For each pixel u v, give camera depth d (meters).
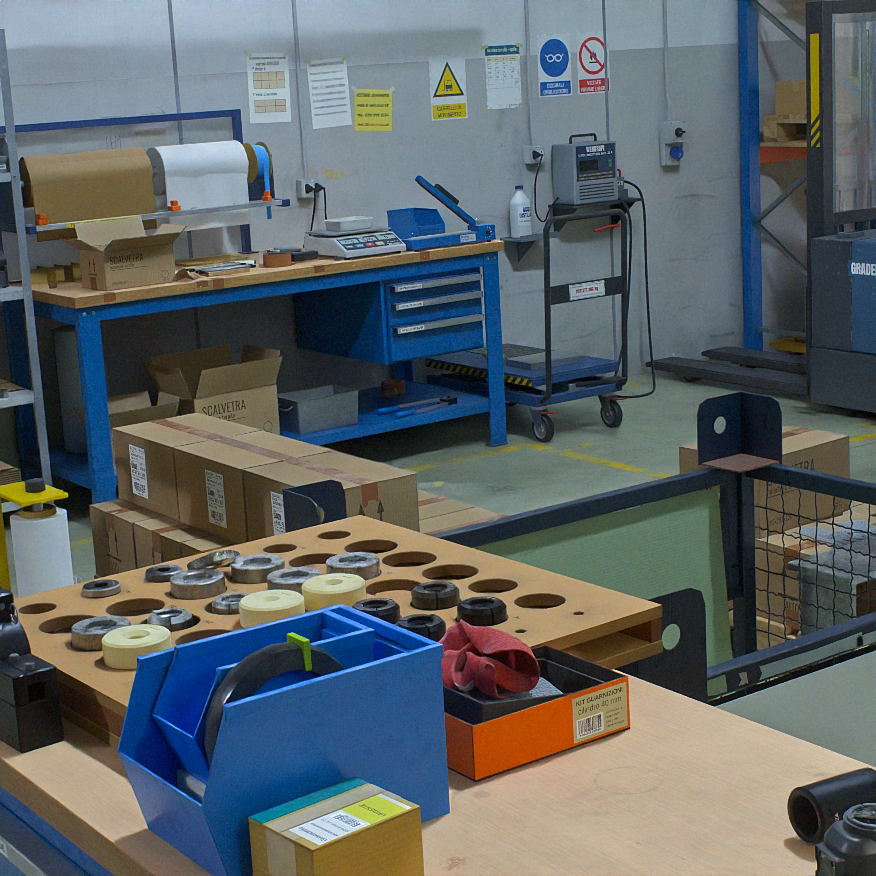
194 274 6.782
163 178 7.077
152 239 6.604
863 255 7.665
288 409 7.211
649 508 3.887
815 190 7.947
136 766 1.860
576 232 8.815
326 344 7.699
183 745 1.867
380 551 2.876
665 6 8.919
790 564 4.066
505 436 7.741
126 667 2.244
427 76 8.161
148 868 1.833
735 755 2.037
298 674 1.889
